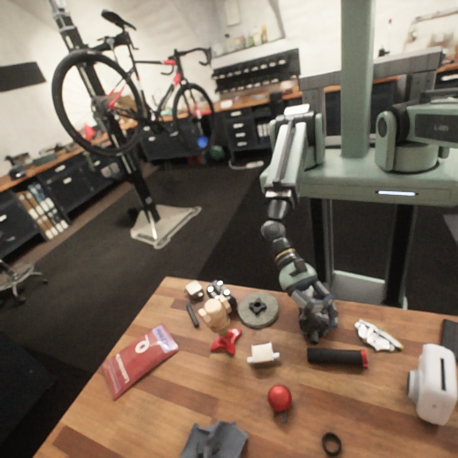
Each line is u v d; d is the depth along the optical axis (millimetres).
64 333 2091
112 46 1986
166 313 895
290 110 927
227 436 558
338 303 771
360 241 2159
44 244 3496
